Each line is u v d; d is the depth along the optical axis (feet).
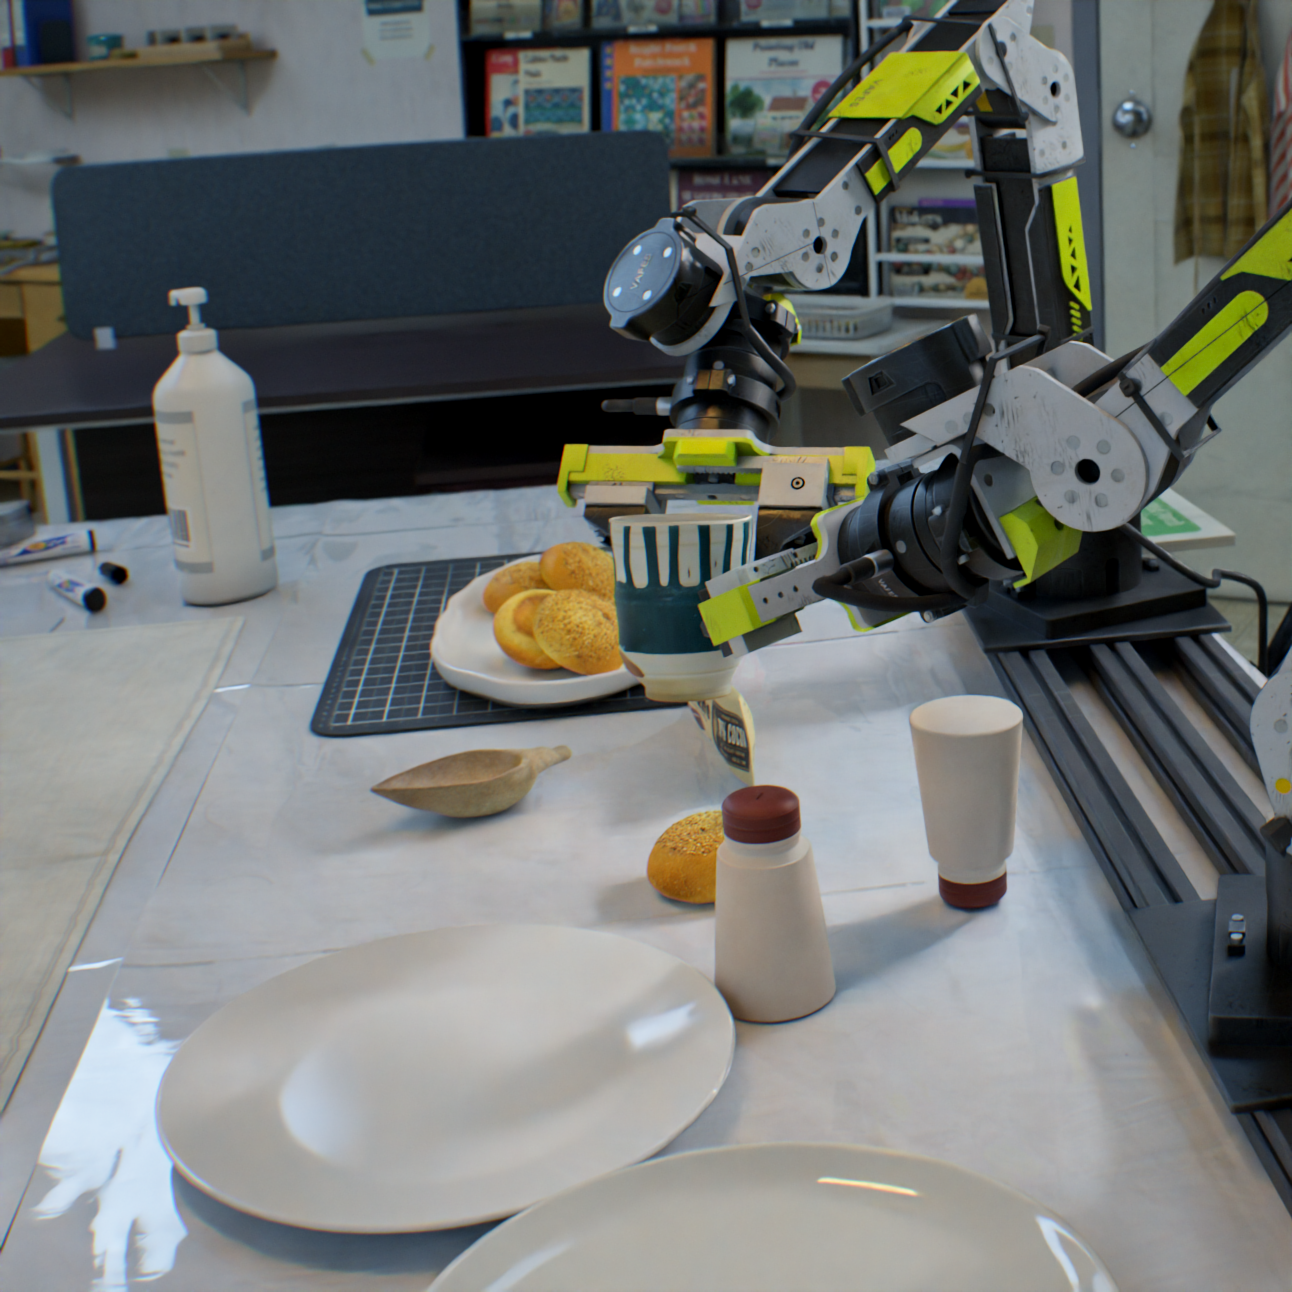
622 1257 2.289
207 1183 2.349
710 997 2.890
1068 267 4.349
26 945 3.129
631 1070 2.741
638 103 13.626
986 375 2.692
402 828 3.681
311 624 5.003
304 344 9.724
